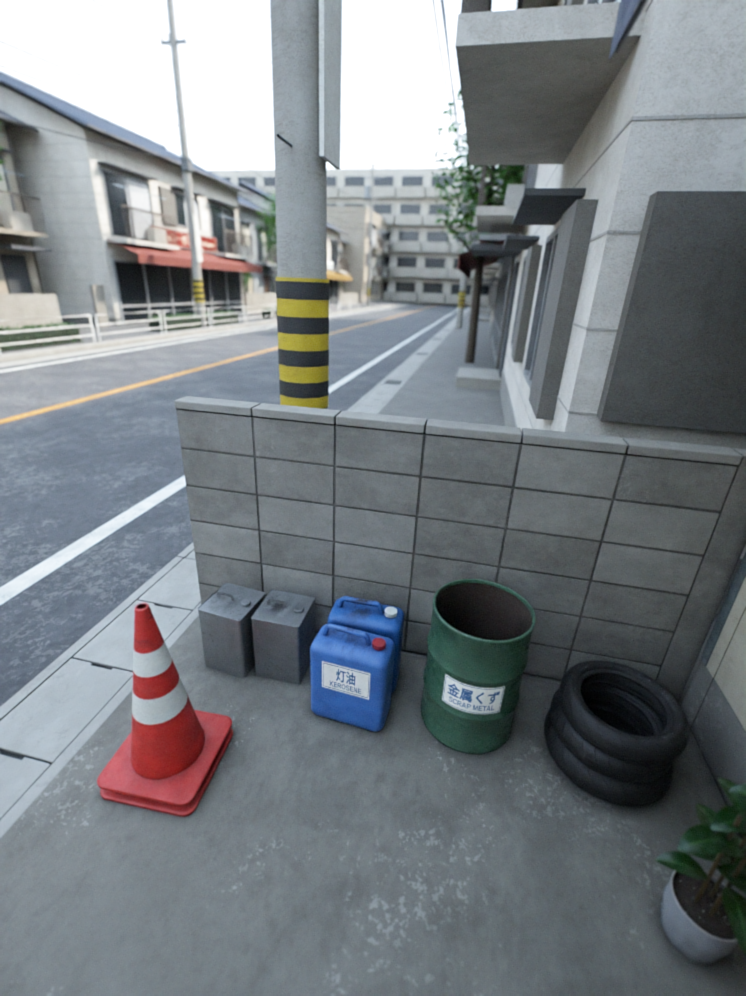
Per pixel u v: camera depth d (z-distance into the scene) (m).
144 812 1.689
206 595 2.667
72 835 1.611
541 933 1.413
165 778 1.725
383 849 1.608
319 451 2.153
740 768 1.747
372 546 2.286
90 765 1.844
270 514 2.350
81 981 1.279
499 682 1.787
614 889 1.525
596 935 1.414
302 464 2.199
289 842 1.617
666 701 1.817
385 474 2.121
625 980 1.323
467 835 1.660
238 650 2.215
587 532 2.012
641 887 1.533
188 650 2.437
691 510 1.878
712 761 1.922
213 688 2.215
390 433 2.040
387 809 1.732
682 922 1.338
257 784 1.799
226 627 2.182
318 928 1.404
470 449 1.987
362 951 1.359
